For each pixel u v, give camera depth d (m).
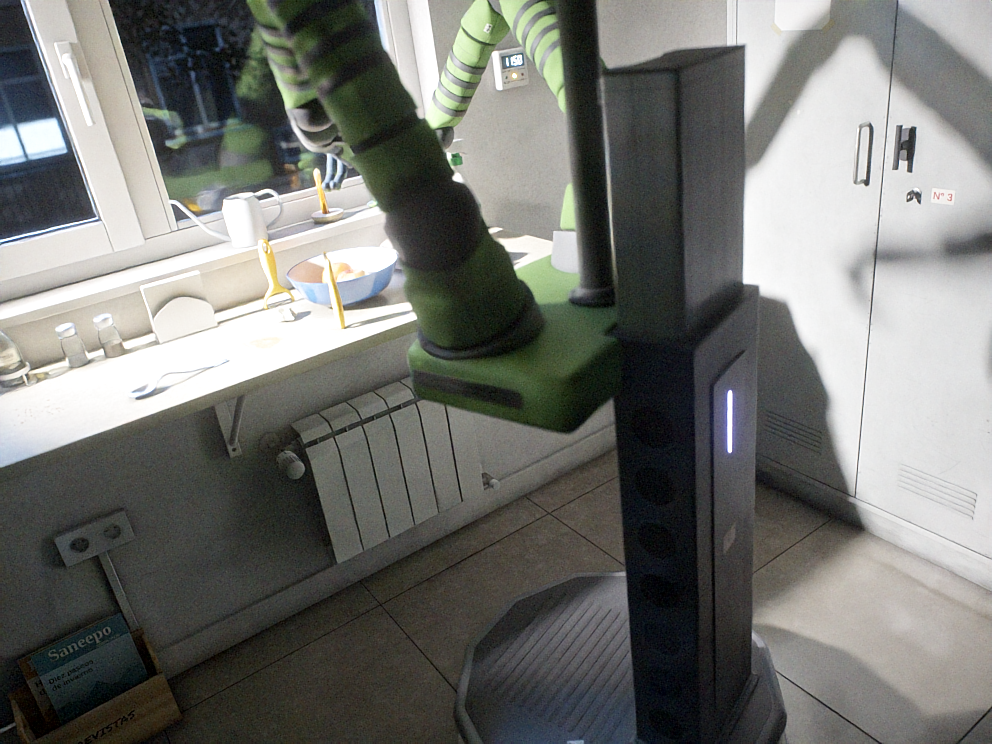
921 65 1.646
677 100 0.872
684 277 0.963
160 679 1.843
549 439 2.581
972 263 1.699
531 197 2.254
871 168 1.813
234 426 1.776
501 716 1.477
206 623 2.060
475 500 2.455
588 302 1.137
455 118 1.674
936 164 1.690
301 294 1.718
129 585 1.910
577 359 0.985
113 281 1.710
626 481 1.136
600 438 2.700
